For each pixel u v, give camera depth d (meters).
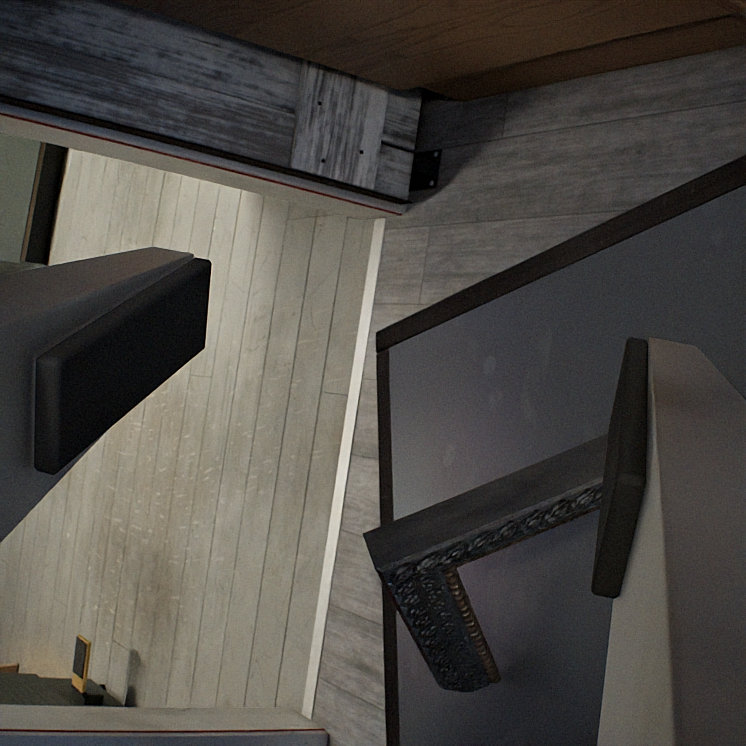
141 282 0.101
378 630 2.282
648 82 1.883
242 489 2.827
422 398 0.805
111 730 2.122
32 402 0.084
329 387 2.564
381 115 2.304
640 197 1.864
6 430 0.080
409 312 2.354
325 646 2.428
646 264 0.649
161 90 2.050
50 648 3.799
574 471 0.549
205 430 3.041
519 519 0.546
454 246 2.262
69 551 3.760
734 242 0.598
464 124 2.292
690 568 0.054
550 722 0.656
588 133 1.989
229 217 3.111
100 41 2.004
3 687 3.066
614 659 0.072
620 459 0.079
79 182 4.227
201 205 3.274
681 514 0.061
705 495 0.064
